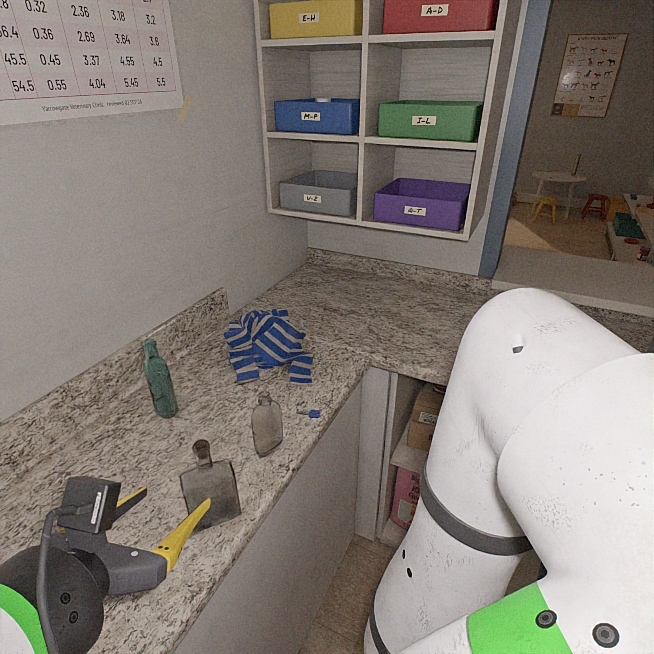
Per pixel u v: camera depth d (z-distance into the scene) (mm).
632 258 3758
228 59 1030
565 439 193
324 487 1079
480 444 283
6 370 722
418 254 1446
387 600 423
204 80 977
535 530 203
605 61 4920
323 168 1443
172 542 431
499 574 339
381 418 1206
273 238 1395
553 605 159
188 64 925
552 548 190
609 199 5483
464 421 291
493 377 258
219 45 994
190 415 885
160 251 974
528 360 243
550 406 207
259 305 1310
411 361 1051
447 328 1188
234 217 1189
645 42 4706
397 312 1270
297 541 984
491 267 1346
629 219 4565
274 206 1304
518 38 1063
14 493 716
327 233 1563
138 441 821
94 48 732
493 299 300
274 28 1062
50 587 311
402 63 1194
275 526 845
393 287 1420
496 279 1266
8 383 730
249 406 909
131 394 943
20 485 730
